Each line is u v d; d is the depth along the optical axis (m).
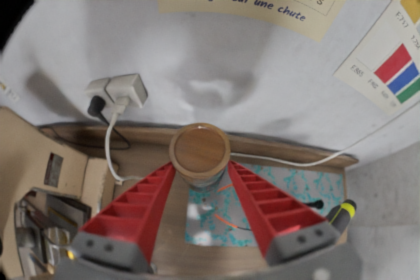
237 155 0.452
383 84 0.130
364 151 0.403
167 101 0.277
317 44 0.125
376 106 0.188
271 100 0.258
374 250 0.346
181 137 0.149
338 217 0.175
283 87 0.220
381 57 0.089
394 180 0.339
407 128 0.193
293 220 0.076
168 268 0.321
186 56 0.172
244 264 0.356
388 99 0.152
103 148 0.388
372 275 0.285
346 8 0.057
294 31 0.118
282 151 0.411
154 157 0.414
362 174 0.547
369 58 0.104
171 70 0.197
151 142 0.412
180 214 0.378
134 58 0.161
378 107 0.187
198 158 0.142
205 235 0.369
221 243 0.368
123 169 0.386
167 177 0.115
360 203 0.529
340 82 0.174
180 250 0.345
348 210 0.177
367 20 0.054
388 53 0.074
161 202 0.092
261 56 0.167
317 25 0.097
